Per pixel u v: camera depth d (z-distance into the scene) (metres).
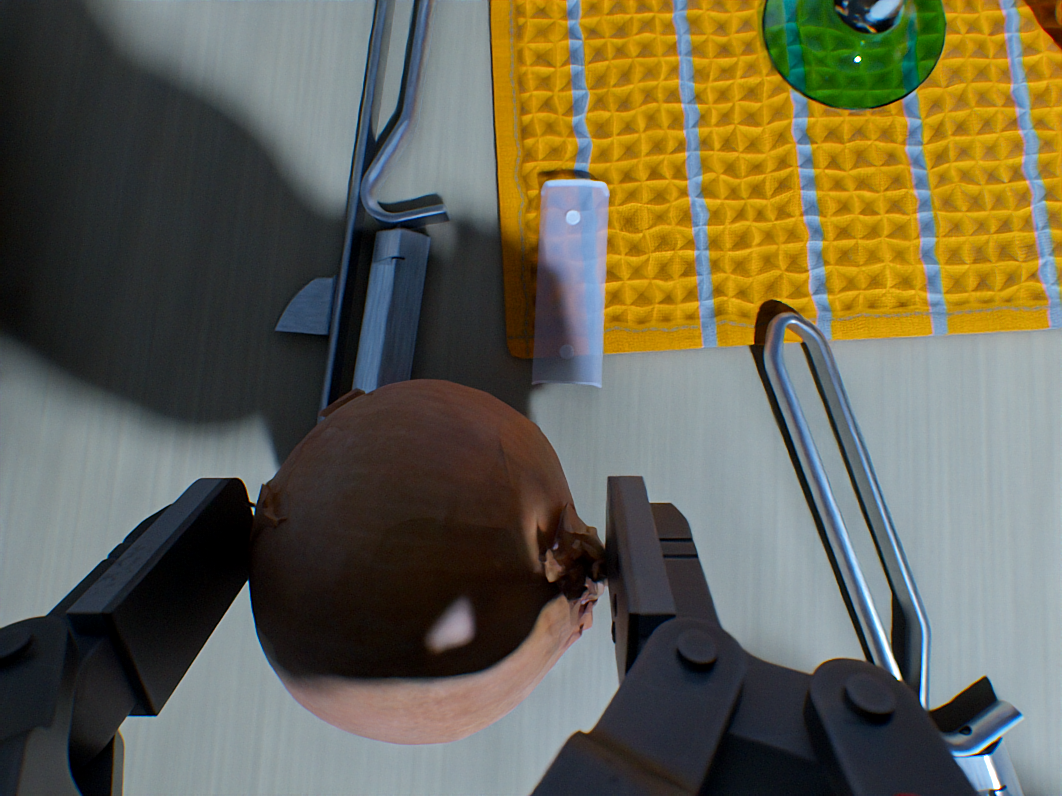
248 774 0.164
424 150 0.183
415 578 0.095
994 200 0.175
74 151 0.185
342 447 0.107
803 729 0.070
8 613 0.170
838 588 0.166
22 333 0.179
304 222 0.181
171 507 0.106
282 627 0.100
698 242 0.175
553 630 0.110
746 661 0.073
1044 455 0.169
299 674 0.101
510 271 0.176
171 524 0.101
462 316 0.177
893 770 0.060
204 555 0.105
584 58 0.182
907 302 0.172
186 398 0.176
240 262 0.180
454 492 0.101
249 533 0.121
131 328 0.179
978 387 0.172
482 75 0.185
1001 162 0.176
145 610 0.090
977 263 0.173
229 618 0.169
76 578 0.171
